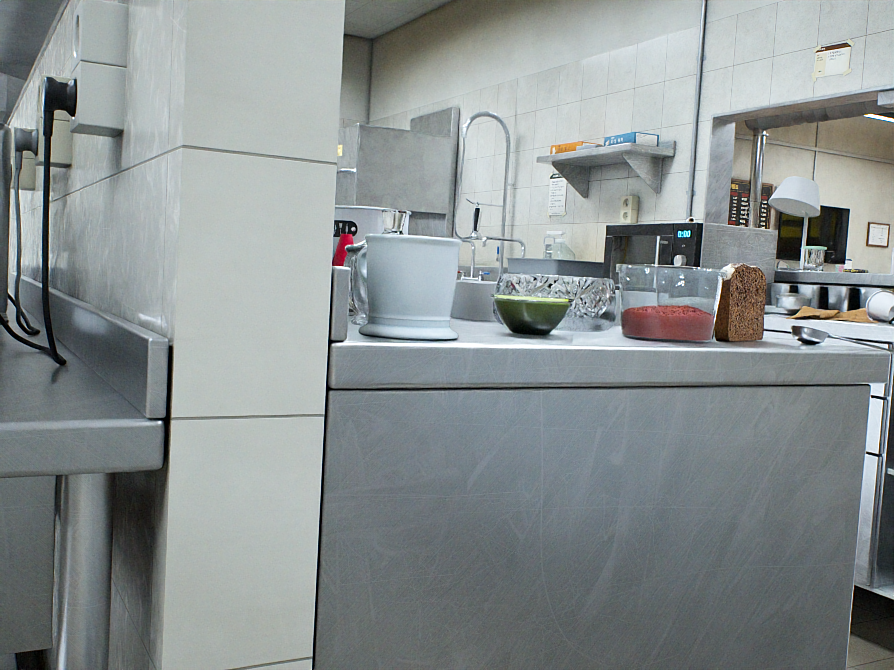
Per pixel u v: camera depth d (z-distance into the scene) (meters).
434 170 5.496
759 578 1.002
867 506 2.414
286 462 0.727
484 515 0.826
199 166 0.675
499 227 5.154
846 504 1.060
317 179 0.719
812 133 9.023
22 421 0.640
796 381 0.998
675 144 3.910
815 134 9.044
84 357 0.988
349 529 0.764
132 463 0.673
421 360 0.778
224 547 0.709
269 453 0.720
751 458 0.980
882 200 9.597
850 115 7.280
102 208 1.017
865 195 9.466
